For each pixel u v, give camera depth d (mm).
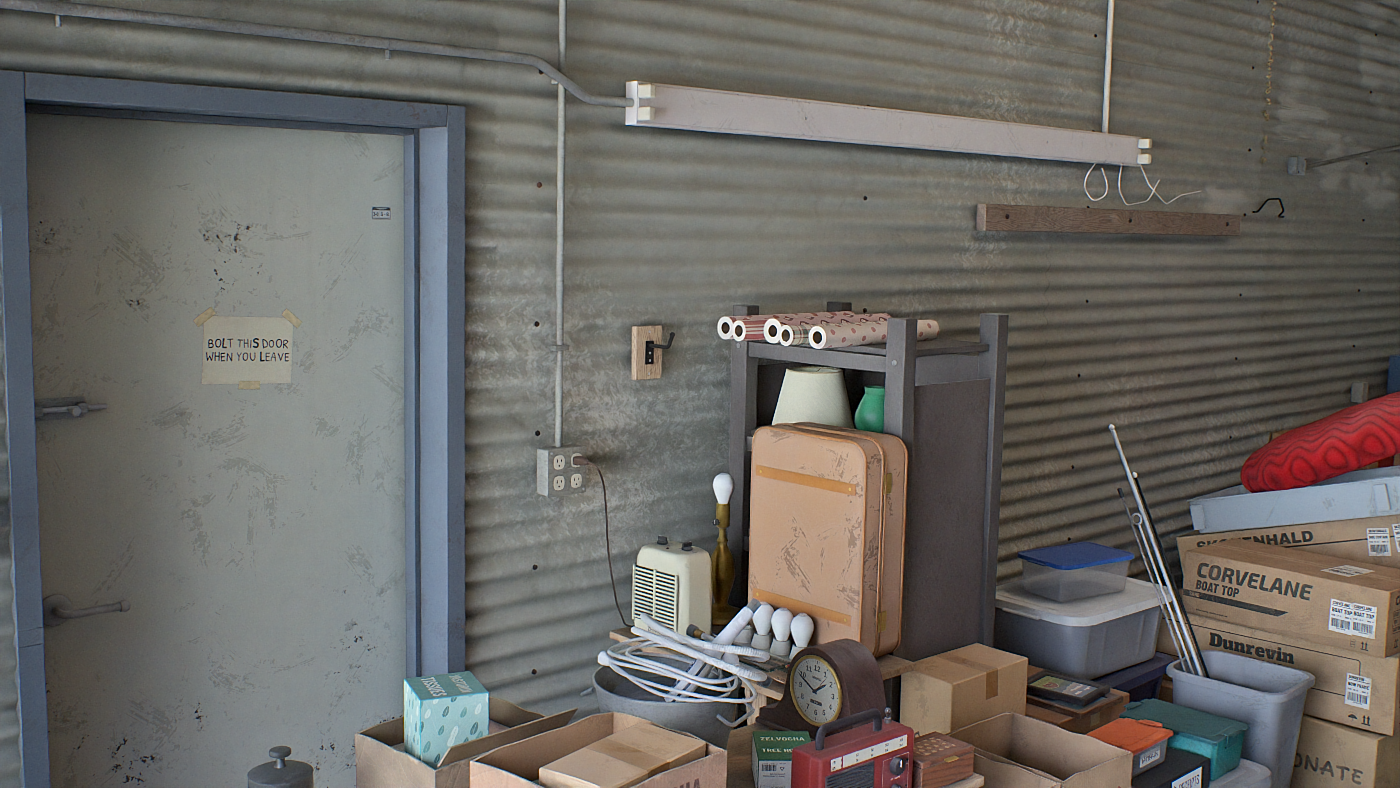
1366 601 4258
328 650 3303
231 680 3142
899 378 3404
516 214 3353
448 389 3260
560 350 3444
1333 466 4946
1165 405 5589
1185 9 5393
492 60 3275
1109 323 5225
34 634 2674
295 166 3125
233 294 3057
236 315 3066
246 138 3041
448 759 2117
